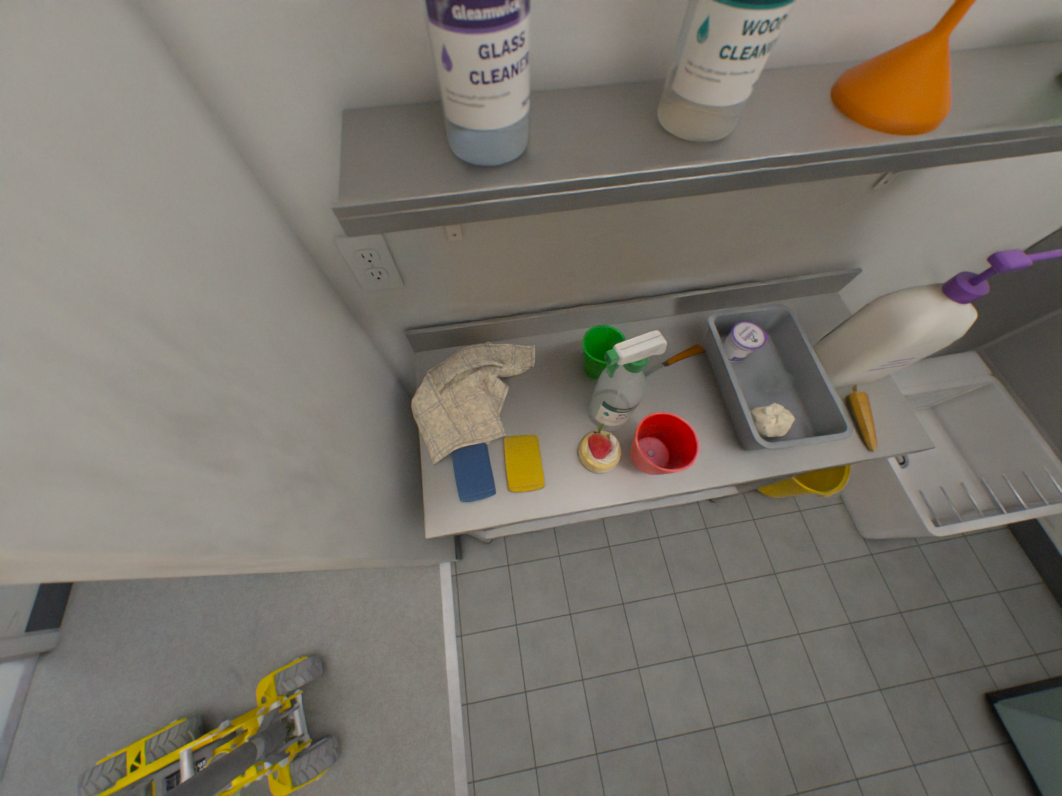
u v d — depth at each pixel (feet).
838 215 2.237
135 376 0.859
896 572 4.654
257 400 1.275
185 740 3.724
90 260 0.799
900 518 4.261
